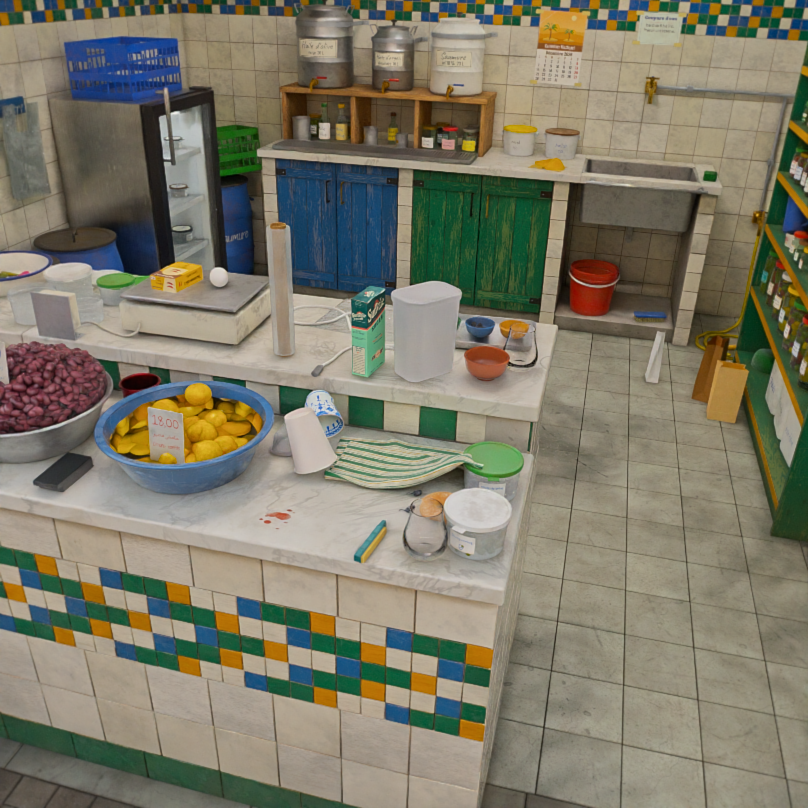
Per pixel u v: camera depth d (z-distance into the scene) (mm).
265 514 1468
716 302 4610
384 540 1410
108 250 3600
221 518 1453
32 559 1616
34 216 3648
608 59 4168
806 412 2567
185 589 1542
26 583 1656
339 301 2102
